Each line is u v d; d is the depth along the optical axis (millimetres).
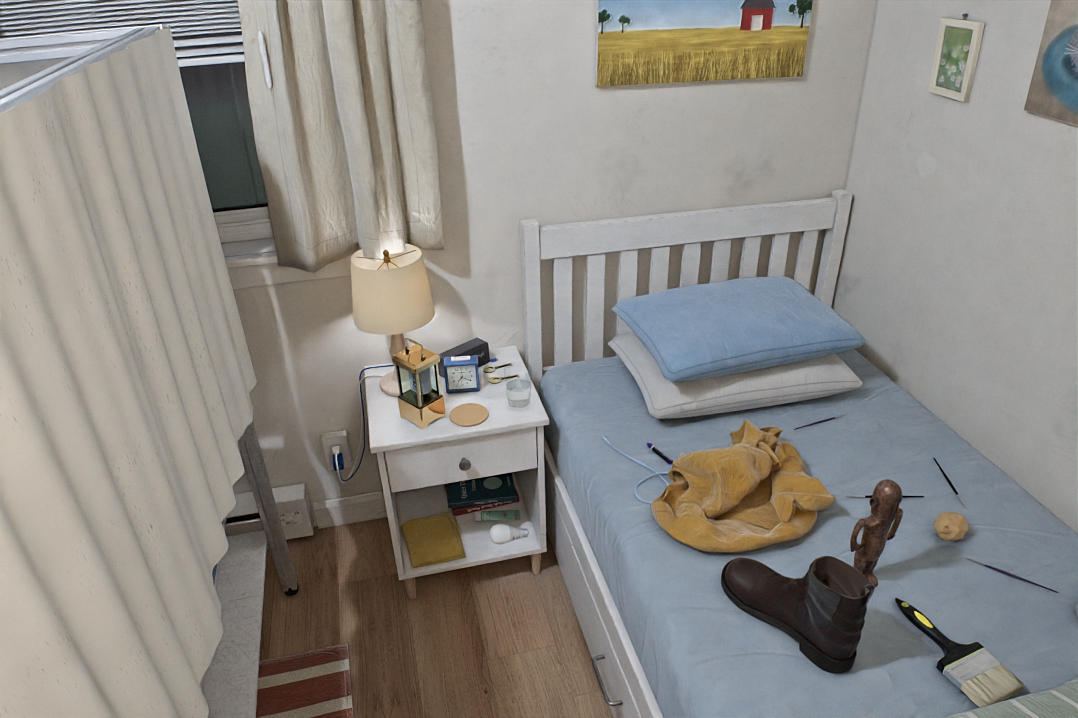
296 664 1888
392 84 1707
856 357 2169
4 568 534
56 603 627
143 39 1170
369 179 1727
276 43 1538
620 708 1641
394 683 1851
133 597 808
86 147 872
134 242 1027
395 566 2203
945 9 1724
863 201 2150
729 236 2140
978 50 1643
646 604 1409
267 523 1957
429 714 1774
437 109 1812
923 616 1316
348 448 2201
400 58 1645
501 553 2082
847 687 1218
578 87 1872
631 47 1834
